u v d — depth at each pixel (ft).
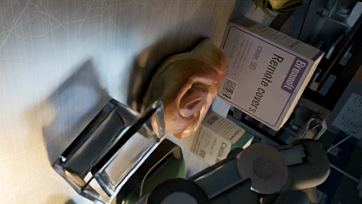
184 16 1.190
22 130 0.828
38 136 0.886
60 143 0.978
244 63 1.572
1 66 0.689
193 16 1.245
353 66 4.664
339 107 22.911
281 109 1.550
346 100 22.430
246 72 1.582
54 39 0.763
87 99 0.974
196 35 1.347
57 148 0.978
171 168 1.679
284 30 5.565
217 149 1.968
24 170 0.911
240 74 1.605
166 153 1.553
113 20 0.892
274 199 0.434
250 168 0.389
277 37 1.514
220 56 1.361
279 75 1.495
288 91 1.499
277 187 0.384
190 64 1.228
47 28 0.732
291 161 0.409
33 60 0.745
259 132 6.294
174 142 1.792
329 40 21.418
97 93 0.999
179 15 1.158
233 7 1.512
